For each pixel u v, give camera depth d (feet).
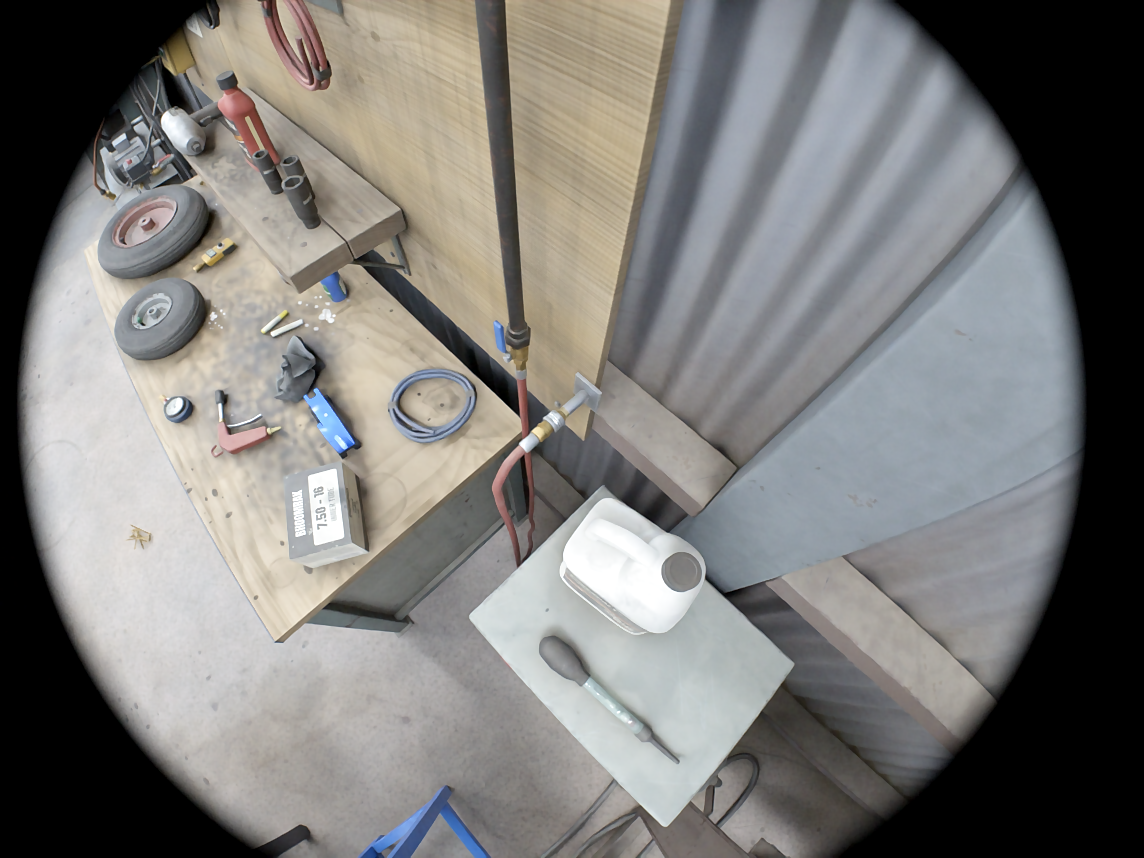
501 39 1.004
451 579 5.665
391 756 4.737
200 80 4.620
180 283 3.794
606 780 4.683
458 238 2.313
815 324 1.610
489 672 5.189
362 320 3.903
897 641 2.050
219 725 4.751
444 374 3.585
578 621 2.645
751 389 2.052
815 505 1.648
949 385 0.983
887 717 3.019
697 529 2.573
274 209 2.574
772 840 4.335
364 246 2.557
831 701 3.709
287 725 4.820
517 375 2.379
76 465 6.169
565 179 1.448
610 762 2.306
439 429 3.376
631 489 3.976
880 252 1.277
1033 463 0.905
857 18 0.885
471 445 3.390
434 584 5.142
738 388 2.084
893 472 1.271
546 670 2.520
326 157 2.803
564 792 4.622
